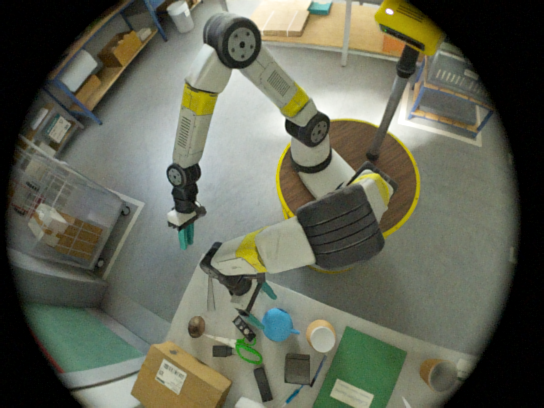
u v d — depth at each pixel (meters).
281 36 2.359
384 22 0.405
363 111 2.053
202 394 0.655
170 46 3.118
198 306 0.874
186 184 0.609
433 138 1.828
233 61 0.445
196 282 0.909
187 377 0.681
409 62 0.497
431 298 1.433
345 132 0.962
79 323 1.415
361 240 0.279
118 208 1.996
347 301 1.540
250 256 0.388
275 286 0.846
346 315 0.766
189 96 0.483
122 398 0.694
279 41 2.352
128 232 2.082
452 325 1.344
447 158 1.743
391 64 2.204
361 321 0.750
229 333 0.818
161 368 0.702
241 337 0.806
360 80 2.194
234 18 0.388
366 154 0.900
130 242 2.040
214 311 0.856
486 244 1.461
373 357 0.691
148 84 2.858
